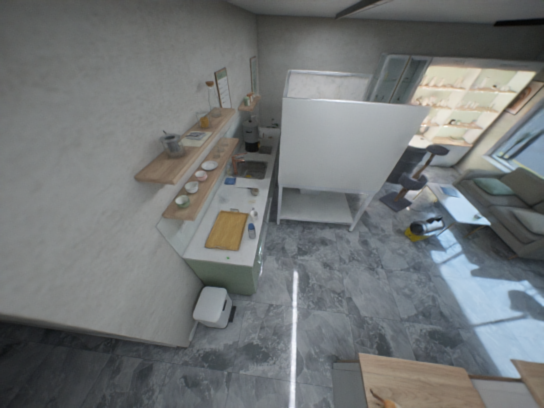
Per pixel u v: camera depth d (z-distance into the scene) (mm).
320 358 1644
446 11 1726
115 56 743
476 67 2846
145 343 1679
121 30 757
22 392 1432
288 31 3017
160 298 1192
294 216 2599
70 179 631
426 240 2647
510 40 2814
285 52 3224
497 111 3279
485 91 3082
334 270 2262
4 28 459
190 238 1495
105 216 768
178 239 1321
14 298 524
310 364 1612
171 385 1488
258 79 3580
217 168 1508
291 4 1742
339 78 2533
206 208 1747
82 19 619
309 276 2195
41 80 534
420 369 1081
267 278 2160
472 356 1692
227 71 1951
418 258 2426
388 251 2489
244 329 1784
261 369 1577
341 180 1983
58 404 1394
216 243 1485
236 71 2240
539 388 804
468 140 3784
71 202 640
